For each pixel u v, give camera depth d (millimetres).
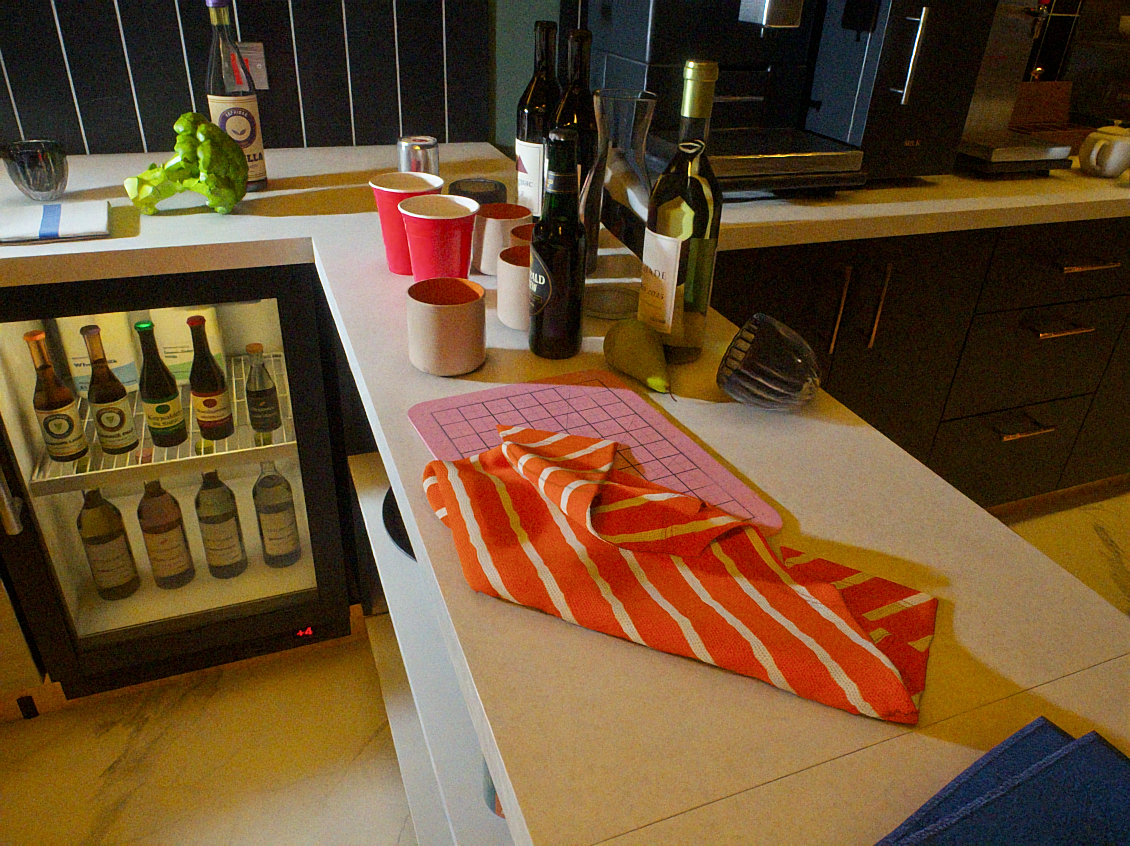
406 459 690
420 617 1081
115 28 1466
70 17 1434
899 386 1713
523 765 437
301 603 1555
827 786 434
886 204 1515
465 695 516
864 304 1562
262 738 1484
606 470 674
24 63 1441
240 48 1548
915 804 427
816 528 633
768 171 1425
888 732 467
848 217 1423
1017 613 560
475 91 1753
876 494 678
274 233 1194
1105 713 487
